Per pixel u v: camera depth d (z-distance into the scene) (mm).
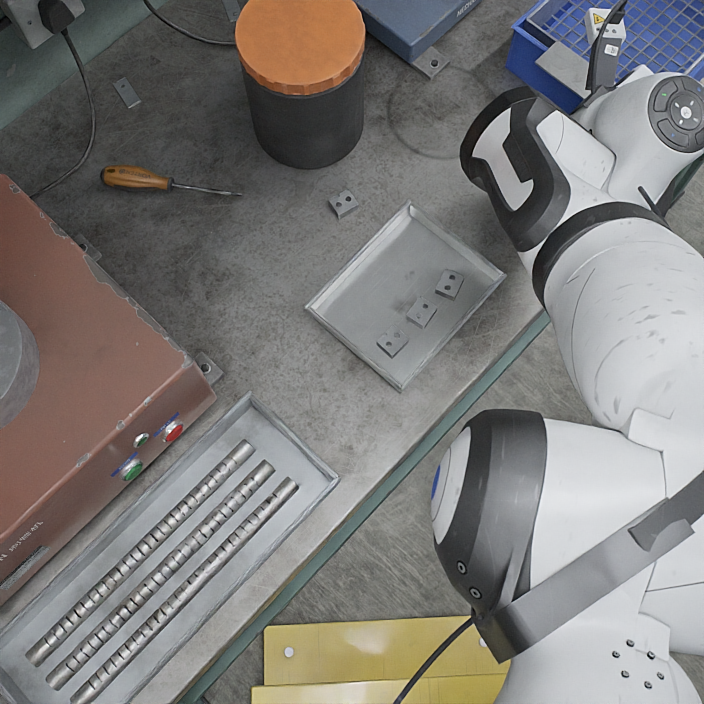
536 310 1089
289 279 1104
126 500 1003
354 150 1173
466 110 1196
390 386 1053
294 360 1065
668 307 480
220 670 1562
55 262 927
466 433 489
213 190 1129
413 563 1784
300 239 1124
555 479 450
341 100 1039
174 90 1207
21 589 967
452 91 1207
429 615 1747
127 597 945
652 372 471
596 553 438
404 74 1217
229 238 1125
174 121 1189
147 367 884
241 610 960
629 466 458
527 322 1084
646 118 736
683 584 440
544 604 434
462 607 1753
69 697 925
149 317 905
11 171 1160
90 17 1176
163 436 960
